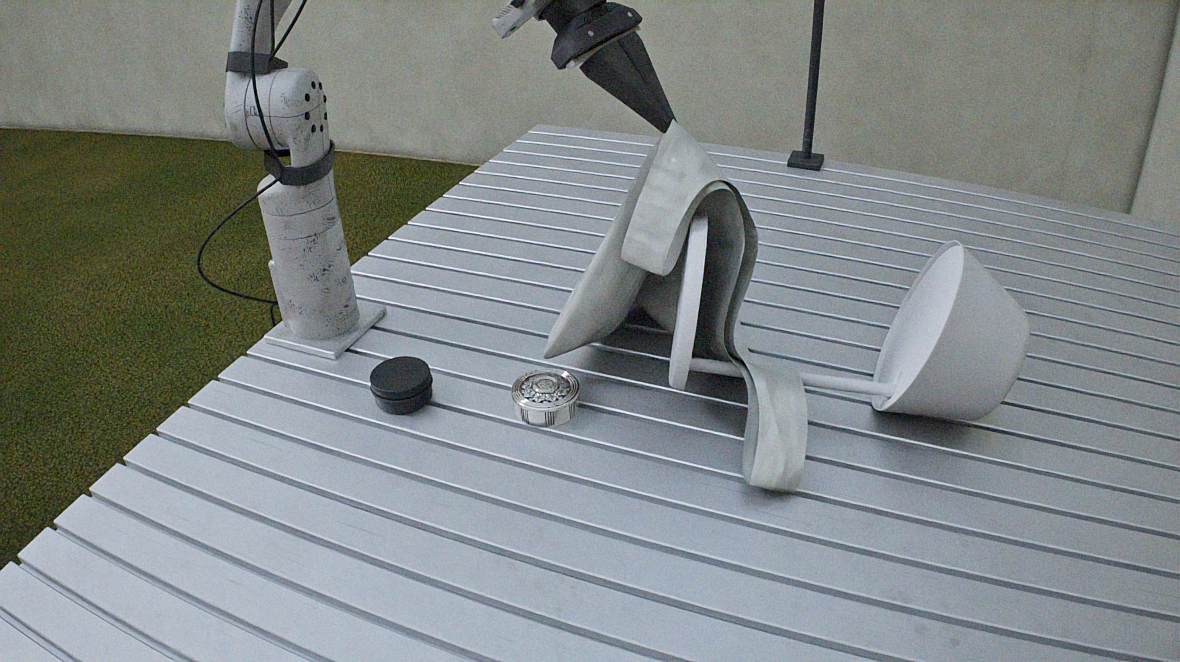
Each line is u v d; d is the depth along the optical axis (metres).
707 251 0.918
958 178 2.634
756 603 0.676
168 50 3.692
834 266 1.144
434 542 0.745
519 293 1.107
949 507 0.753
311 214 0.921
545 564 0.728
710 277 0.913
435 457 0.842
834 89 2.645
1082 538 0.706
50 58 4.072
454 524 0.763
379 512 0.788
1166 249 1.183
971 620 0.645
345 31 3.258
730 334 0.827
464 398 0.922
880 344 0.982
